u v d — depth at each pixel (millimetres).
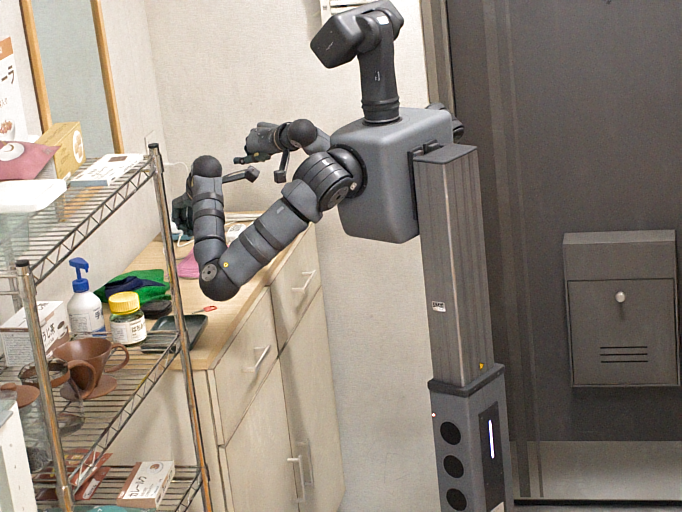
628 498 4241
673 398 4115
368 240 3967
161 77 3928
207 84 3909
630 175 3929
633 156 3910
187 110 3944
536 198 4000
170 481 3010
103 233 3559
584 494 4264
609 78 3854
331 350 4097
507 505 3205
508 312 4123
